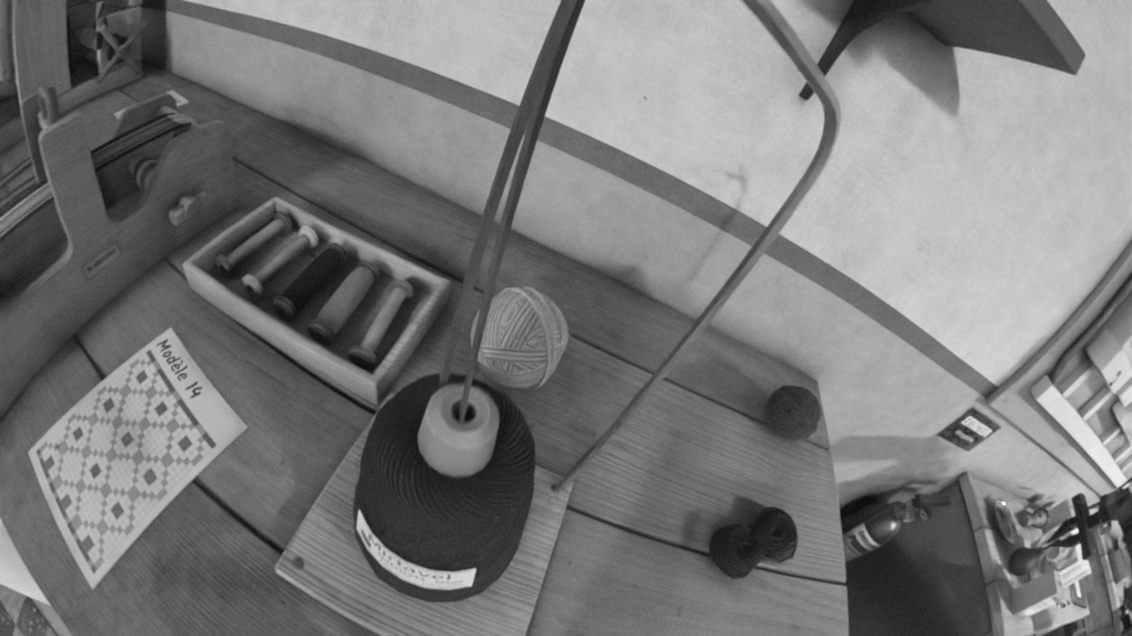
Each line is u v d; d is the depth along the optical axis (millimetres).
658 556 318
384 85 500
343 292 347
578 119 478
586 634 248
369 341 330
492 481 148
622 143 484
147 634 96
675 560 320
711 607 293
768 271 535
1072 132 282
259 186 436
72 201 156
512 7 411
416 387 164
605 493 348
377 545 156
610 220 549
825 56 351
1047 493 674
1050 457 594
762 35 371
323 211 456
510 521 156
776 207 482
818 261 507
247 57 501
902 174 409
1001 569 469
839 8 329
